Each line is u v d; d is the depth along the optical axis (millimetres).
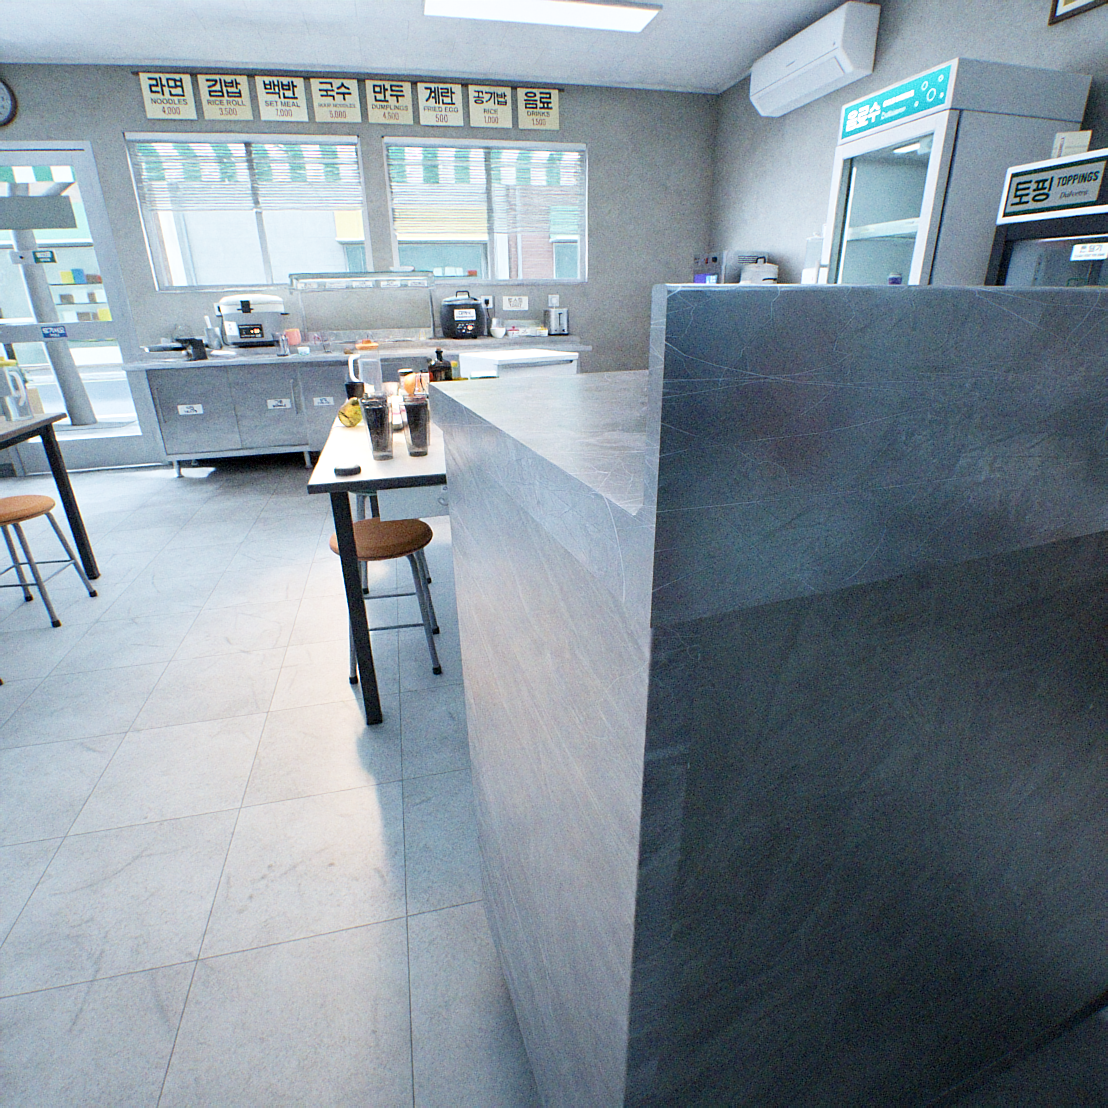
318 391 4406
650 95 4701
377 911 1238
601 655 359
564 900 528
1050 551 419
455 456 696
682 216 5101
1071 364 325
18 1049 991
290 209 4432
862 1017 599
